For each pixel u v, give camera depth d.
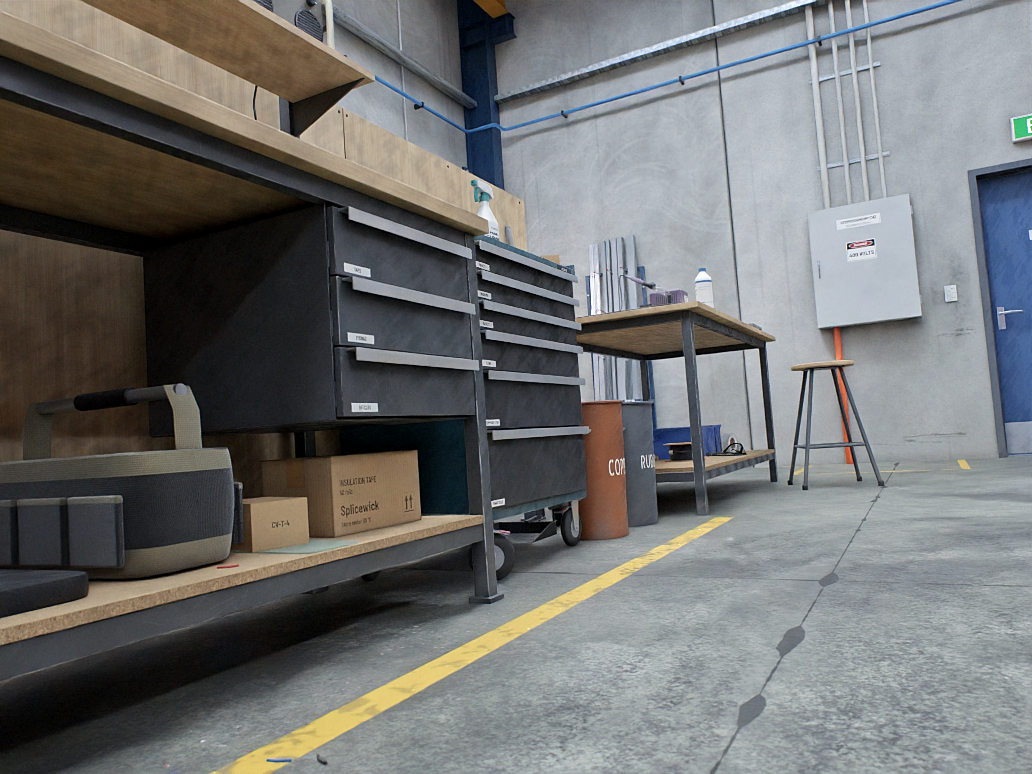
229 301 1.519
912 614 1.403
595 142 6.924
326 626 1.622
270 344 1.462
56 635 0.901
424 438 2.039
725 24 6.285
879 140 5.753
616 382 6.648
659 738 0.920
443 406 1.658
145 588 1.050
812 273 6.004
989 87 5.465
